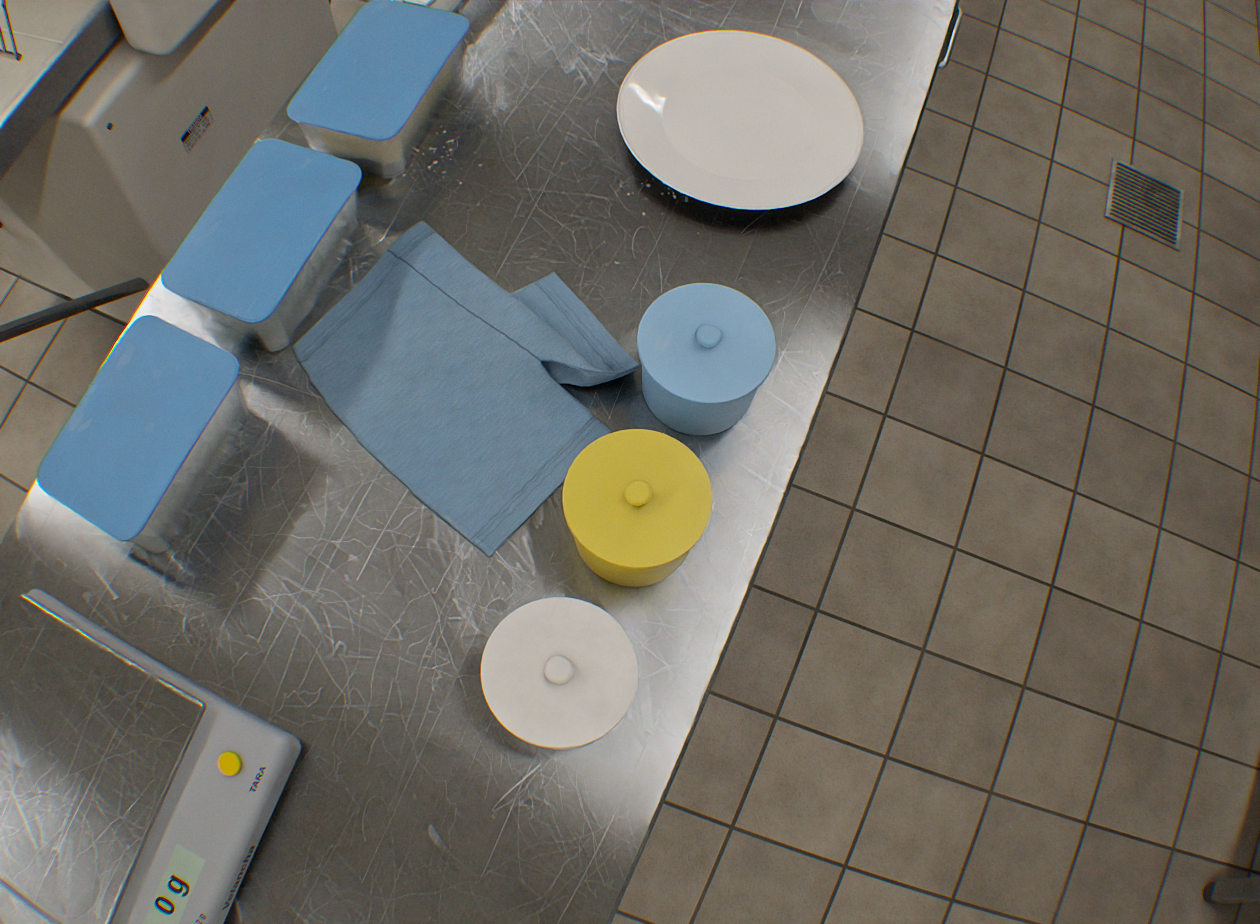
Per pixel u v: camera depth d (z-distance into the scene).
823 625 1.715
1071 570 1.773
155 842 0.693
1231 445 1.896
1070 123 2.220
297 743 0.758
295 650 0.815
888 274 2.005
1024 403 1.905
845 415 1.874
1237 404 1.937
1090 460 1.864
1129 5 2.442
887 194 1.032
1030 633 1.722
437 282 0.946
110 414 0.802
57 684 0.725
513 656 0.742
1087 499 1.831
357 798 0.769
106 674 0.733
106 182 1.230
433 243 0.960
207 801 0.711
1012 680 1.687
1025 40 2.329
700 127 1.042
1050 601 1.747
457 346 0.914
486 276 0.951
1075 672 1.695
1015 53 2.305
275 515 0.861
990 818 1.587
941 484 1.829
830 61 1.107
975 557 1.775
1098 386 1.931
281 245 0.876
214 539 0.849
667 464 0.809
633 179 1.021
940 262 2.025
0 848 0.663
